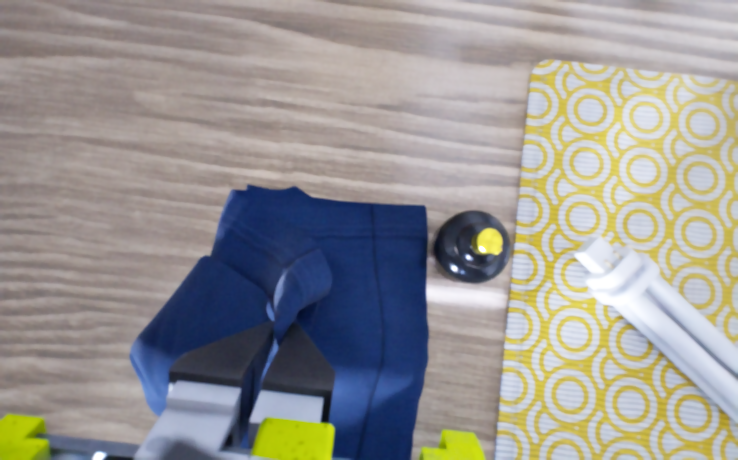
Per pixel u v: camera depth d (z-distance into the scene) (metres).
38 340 0.266
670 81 0.278
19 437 0.124
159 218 0.275
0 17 0.298
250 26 0.293
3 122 0.287
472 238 0.216
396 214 0.266
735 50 0.284
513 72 0.285
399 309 0.244
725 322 0.256
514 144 0.278
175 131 0.283
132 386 0.261
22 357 0.265
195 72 0.289
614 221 0.266
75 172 0.281
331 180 0.277
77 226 0.276
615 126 0.275
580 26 0.288
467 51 0.287
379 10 0.293
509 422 0.251
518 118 0.280
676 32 0.286
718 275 0.260
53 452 0.126
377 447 0.230
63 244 0.274
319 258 0.213
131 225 0.275
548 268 0.263
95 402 0.260
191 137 0.283
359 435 0.231
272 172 0.278
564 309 0.259
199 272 0.233
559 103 0.277
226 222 0.240
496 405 0.255
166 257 0.272
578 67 0.281
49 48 0.294
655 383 0.252
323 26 0.292
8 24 0.297
